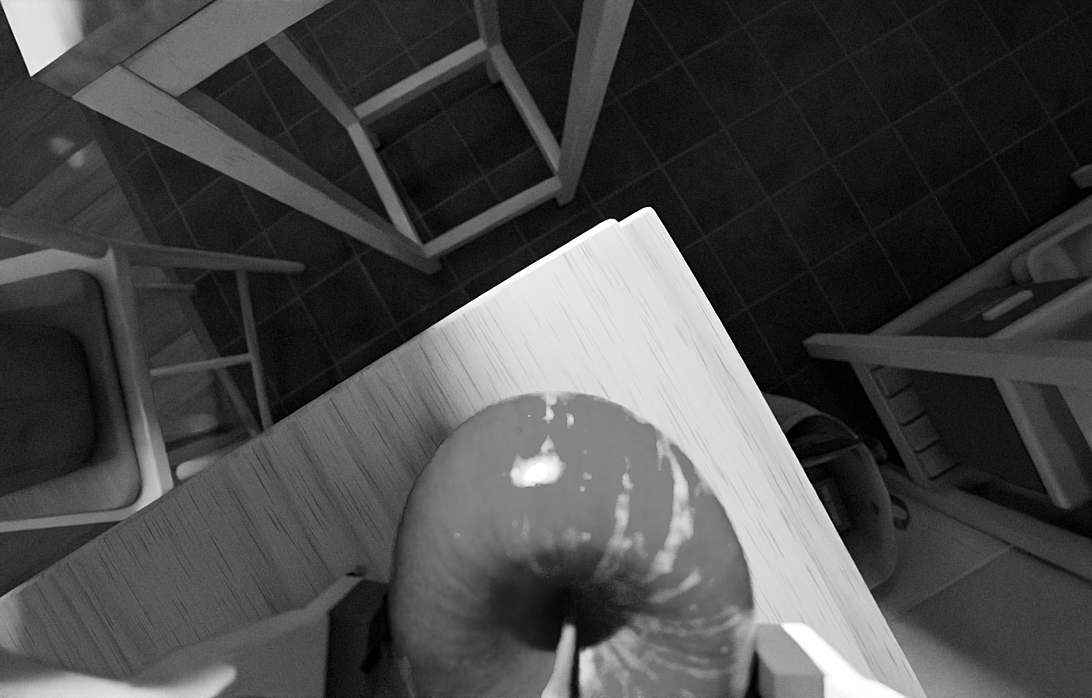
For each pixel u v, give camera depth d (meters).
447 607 0.053
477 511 0.054
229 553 0.124
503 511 0.053
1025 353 0.425
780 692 0.055
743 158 0.834
